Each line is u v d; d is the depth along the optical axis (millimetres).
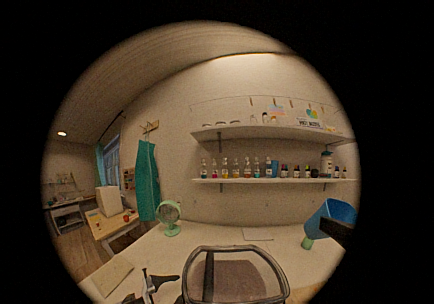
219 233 465
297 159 346
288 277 127
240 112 417
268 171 331
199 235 458
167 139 603
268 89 317
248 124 294
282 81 261
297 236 278
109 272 144
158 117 605
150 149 614
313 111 209
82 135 854
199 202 591
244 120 420
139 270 200
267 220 456
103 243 349
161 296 129
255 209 477
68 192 846
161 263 255
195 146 543
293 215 388
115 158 1188
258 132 338
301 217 365
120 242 924
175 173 619
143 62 310
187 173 588
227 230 486
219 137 436
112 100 567
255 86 341
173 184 638
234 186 503
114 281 123
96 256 526
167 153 618
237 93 393
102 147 1142
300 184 356
